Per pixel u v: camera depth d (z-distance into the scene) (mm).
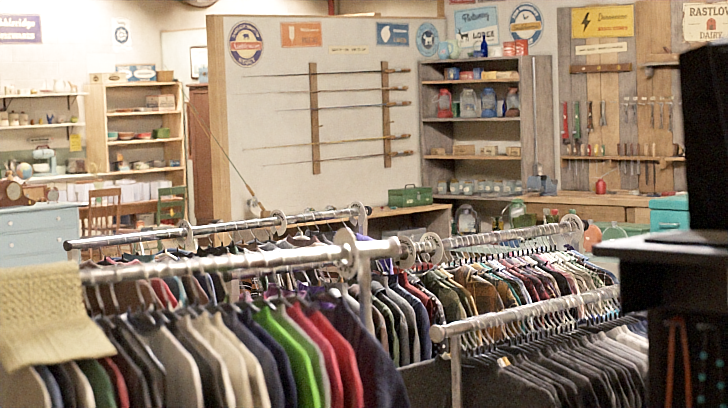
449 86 12827
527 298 4063
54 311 2255
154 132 18018
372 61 12223
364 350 2363
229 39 11137
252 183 11350
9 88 16575
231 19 11150
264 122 11415
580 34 11781
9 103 16694
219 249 4943
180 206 14808
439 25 12784
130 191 14431
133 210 14428
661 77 11269
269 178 11471
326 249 2519
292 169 11636
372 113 12243
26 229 11648
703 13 10952
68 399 2095
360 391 2284
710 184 1904
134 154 18057
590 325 3488
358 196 12160
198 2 18636
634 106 11453
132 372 2162
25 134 16987
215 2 18819
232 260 2431
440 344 3836
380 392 2331
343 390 2326
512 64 12346
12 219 11556
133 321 2398
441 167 12789
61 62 17295
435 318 3853
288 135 11595
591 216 11165
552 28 12012
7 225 11527
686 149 1901
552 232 4463
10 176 12122
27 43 16963
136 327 2387
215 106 11101
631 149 11461
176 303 4485
